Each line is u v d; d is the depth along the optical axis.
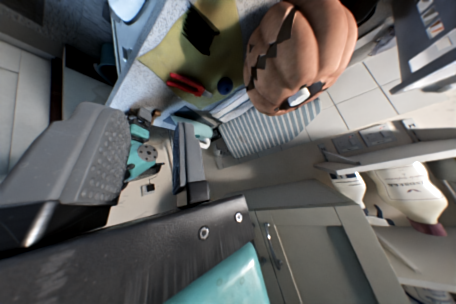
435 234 0.289
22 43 0.631
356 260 0.260
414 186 0.303
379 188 0.353
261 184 0.661
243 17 0.205
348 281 0.267
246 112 0.562
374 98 0.432
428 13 0.319
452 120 0.352
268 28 0.169
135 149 0.230
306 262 0.310
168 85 0.283
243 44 0.252
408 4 0.227
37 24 0.587
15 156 0.524
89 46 0.723
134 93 0.291
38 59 0.688
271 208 0.363
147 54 0.215
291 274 0.323
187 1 0.167
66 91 0.631
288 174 0.588
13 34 0.595
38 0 0.523
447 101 0.357
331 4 0.131
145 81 0.268
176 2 0.165
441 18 0.191
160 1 0.171
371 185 0.437
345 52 0.153
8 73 0.589
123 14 0.320
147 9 0.285
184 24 0.187
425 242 0.326
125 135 0.060
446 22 0.187
